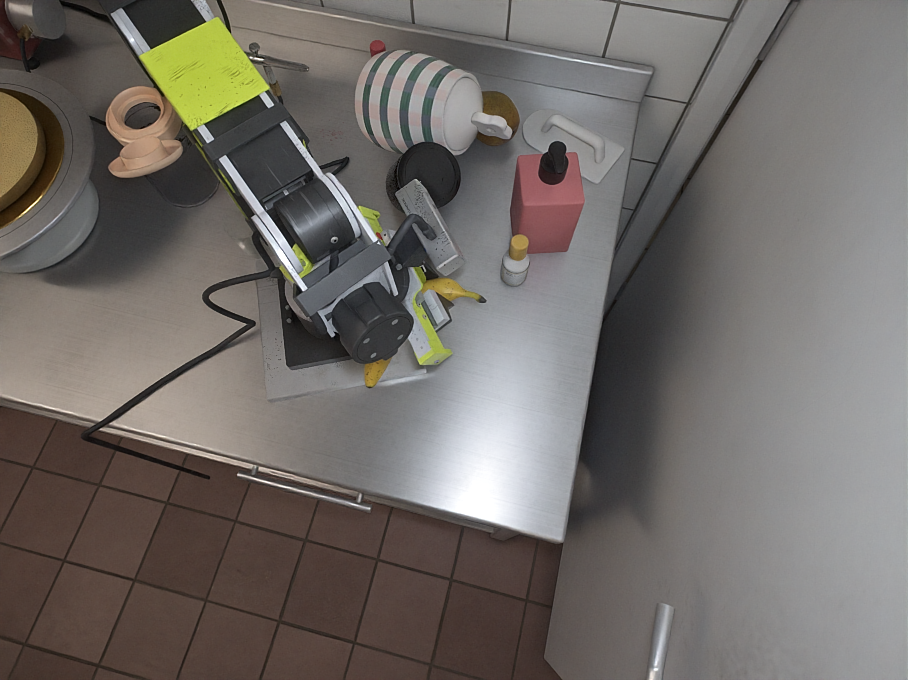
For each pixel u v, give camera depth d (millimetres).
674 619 672
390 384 766
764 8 745
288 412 754
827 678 391
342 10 925
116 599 1506
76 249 842
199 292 816
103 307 810
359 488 720
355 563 1530
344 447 737
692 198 1028
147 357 783
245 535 1557
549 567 1522
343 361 760
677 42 833
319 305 439
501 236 844
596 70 890
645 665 731
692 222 991
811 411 484
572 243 839
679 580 683
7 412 1684
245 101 458
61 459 1634
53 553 1547
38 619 1492
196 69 457
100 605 1501
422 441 739
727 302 736
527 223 753
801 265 561
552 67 905
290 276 475
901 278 409
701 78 879
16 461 1634
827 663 394
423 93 757
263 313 786
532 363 774
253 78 461
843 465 425
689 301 900
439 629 1474
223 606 1498
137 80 953
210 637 1472
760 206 701
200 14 471
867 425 408
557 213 735
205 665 1450
